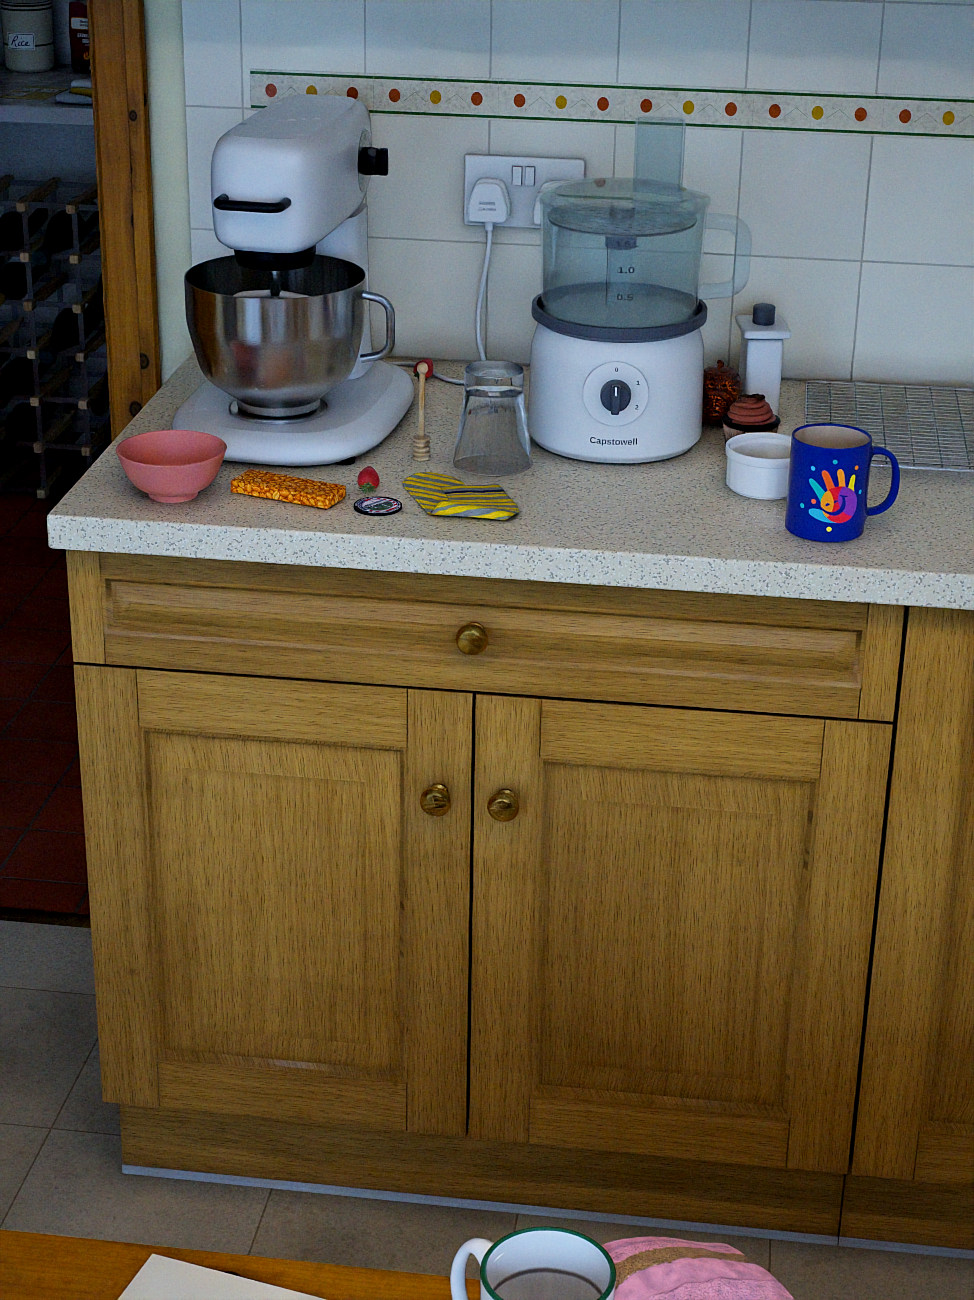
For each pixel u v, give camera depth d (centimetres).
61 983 313.9
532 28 262.0
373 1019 253.5
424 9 262.8
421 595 230.7
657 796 236.8
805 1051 246.8
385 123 269.0
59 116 449.4
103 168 275.2
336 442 242.5
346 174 245.3
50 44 484.5
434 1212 269.2
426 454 245.6
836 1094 248.6
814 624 226.0
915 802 232.5
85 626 237.6
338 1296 145.0
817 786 233.5
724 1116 251.9
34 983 313.8
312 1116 259.9
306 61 267.3
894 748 230.4
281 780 242.1
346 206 247.0
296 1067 257.6
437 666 233.8
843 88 259.9
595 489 238.4
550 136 266.9
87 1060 297.0
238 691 238.3
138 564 233.7
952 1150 249.5
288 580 232.1
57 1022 305.0
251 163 232.6
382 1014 253.2
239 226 235.4
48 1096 289.5
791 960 243.3
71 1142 280.7
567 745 235.4
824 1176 261.2
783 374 274.9
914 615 224.0
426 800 236.9
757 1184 263.0
